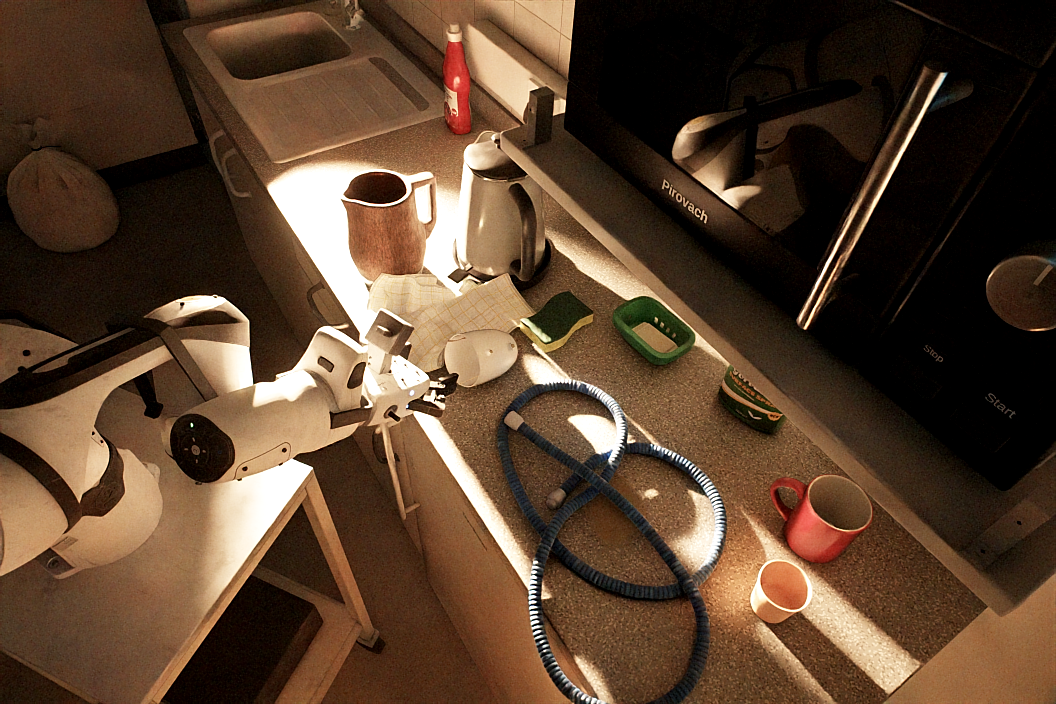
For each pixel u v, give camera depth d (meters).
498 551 0.892
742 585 0.854
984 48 0.321
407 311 1.115
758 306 0.522
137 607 0.891
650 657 0.793
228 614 1.379
